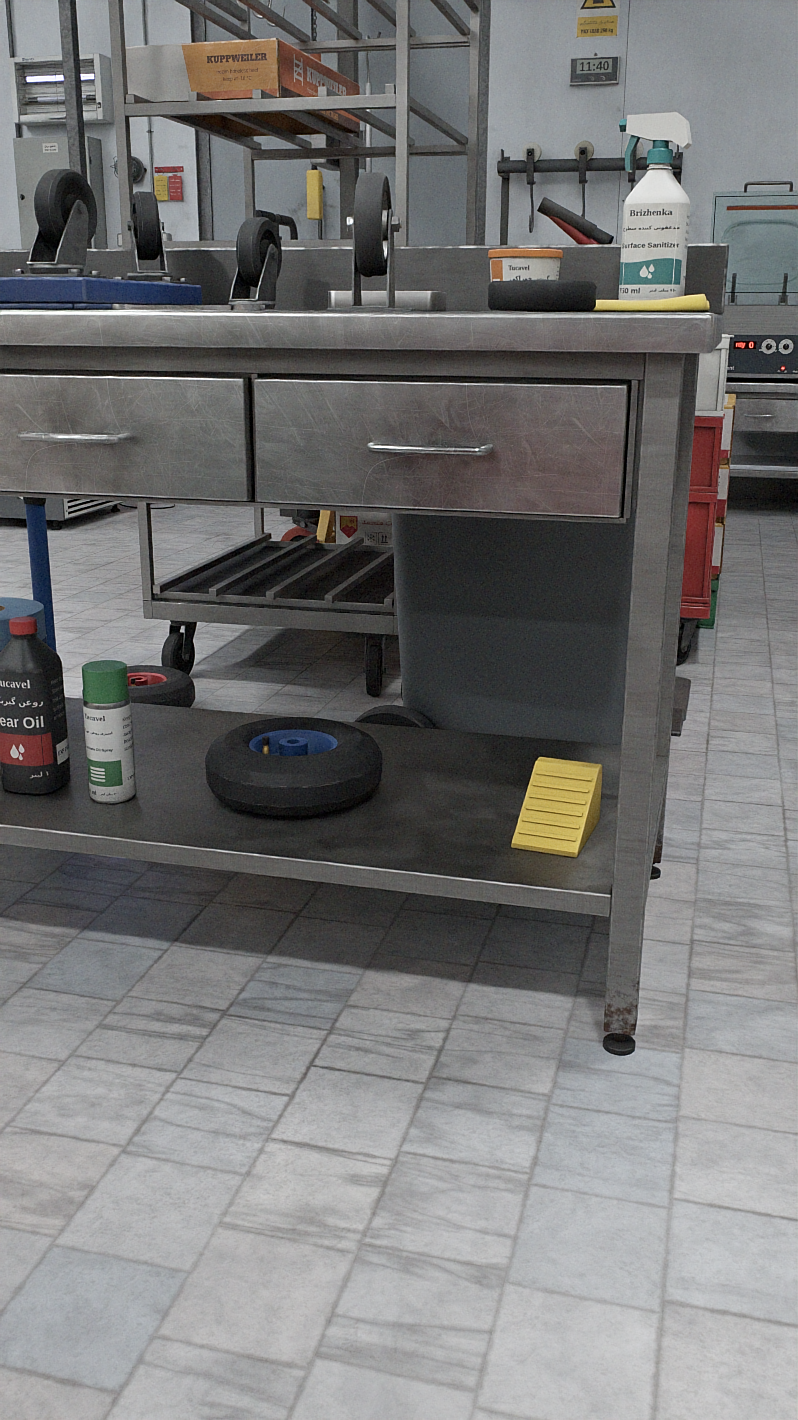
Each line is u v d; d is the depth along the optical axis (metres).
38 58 6.668
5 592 4.219
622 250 1.740
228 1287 1.202
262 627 3.762
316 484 1.457
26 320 1.457
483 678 2.295
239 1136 1.424
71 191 1.639
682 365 1.327
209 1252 1.247
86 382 1.493
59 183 1.606
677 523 1.902
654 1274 1.221
